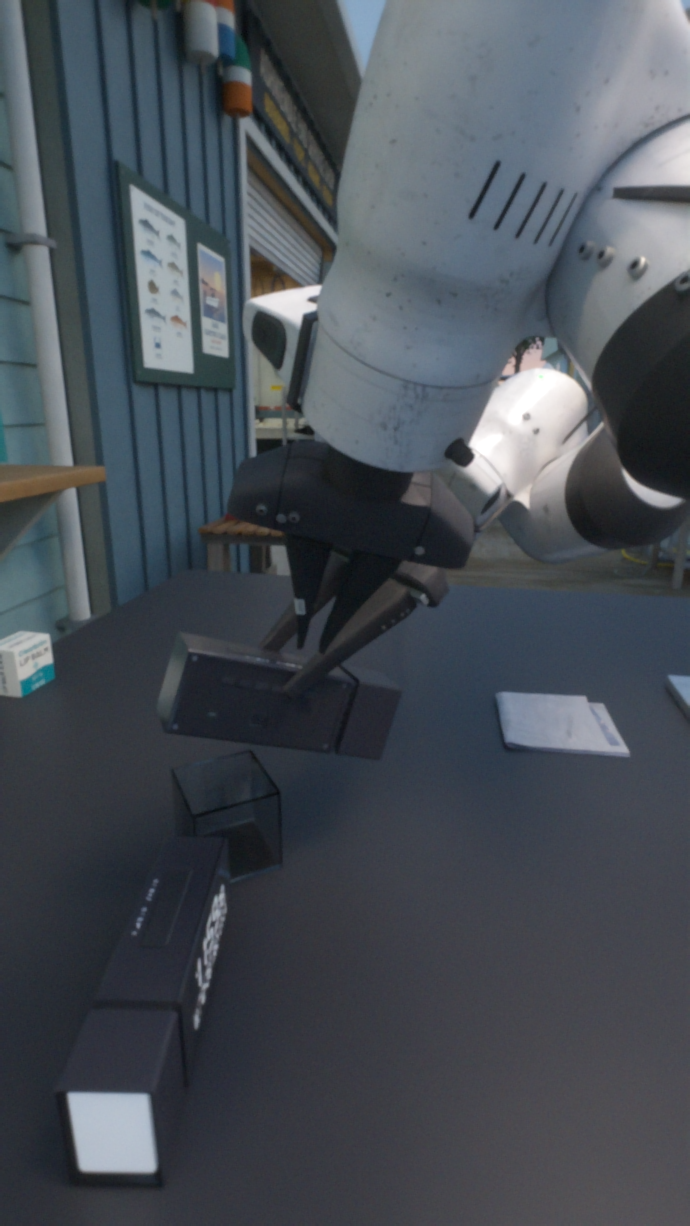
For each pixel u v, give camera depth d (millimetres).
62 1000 431
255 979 448
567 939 483
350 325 249
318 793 664
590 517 494
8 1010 424
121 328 2117
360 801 651
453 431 278
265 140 3322
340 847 583
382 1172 335
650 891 531
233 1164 338
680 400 190
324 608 1275
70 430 2070
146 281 2190
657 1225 314
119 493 2164
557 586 4132
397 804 646
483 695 893
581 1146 347
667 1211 319
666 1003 431
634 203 212
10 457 1615
